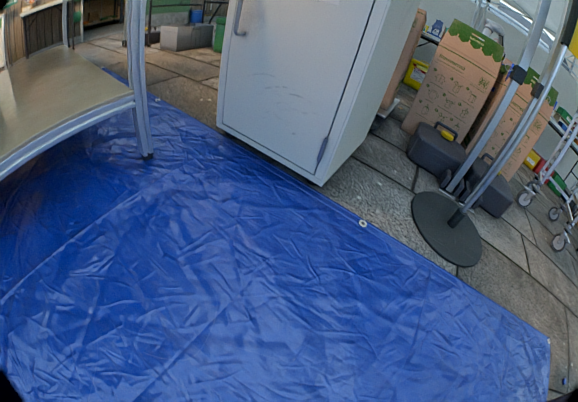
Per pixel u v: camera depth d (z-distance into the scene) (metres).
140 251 0.410
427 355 0.367
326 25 0.407
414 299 0.471
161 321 0.328
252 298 0.410
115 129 0.674
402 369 0.342
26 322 0.185
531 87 0.664
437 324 0.427
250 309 0.393
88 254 0.359
